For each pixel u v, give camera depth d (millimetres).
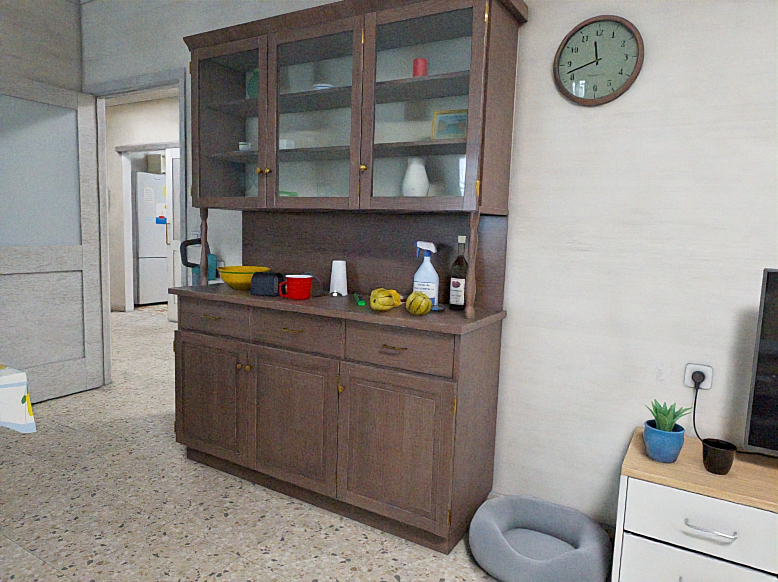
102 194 3730
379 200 2075
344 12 2098
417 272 2241
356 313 2019
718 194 1810
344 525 2156
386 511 2042
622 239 1976
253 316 2353
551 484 2188
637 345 1978
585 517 1994
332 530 2118
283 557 1935
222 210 3041
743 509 1476
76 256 3579
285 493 2381
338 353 2127
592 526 1936
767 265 1756
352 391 2089
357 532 2110
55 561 1869
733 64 1760
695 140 1832
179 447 2846
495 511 2031
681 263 1883
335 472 2156
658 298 1930
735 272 1803
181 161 3165
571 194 2056
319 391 2168
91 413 3298
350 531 2115
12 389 1505
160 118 6276
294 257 2758
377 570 1880
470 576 1865
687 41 1821
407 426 1965
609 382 2040
